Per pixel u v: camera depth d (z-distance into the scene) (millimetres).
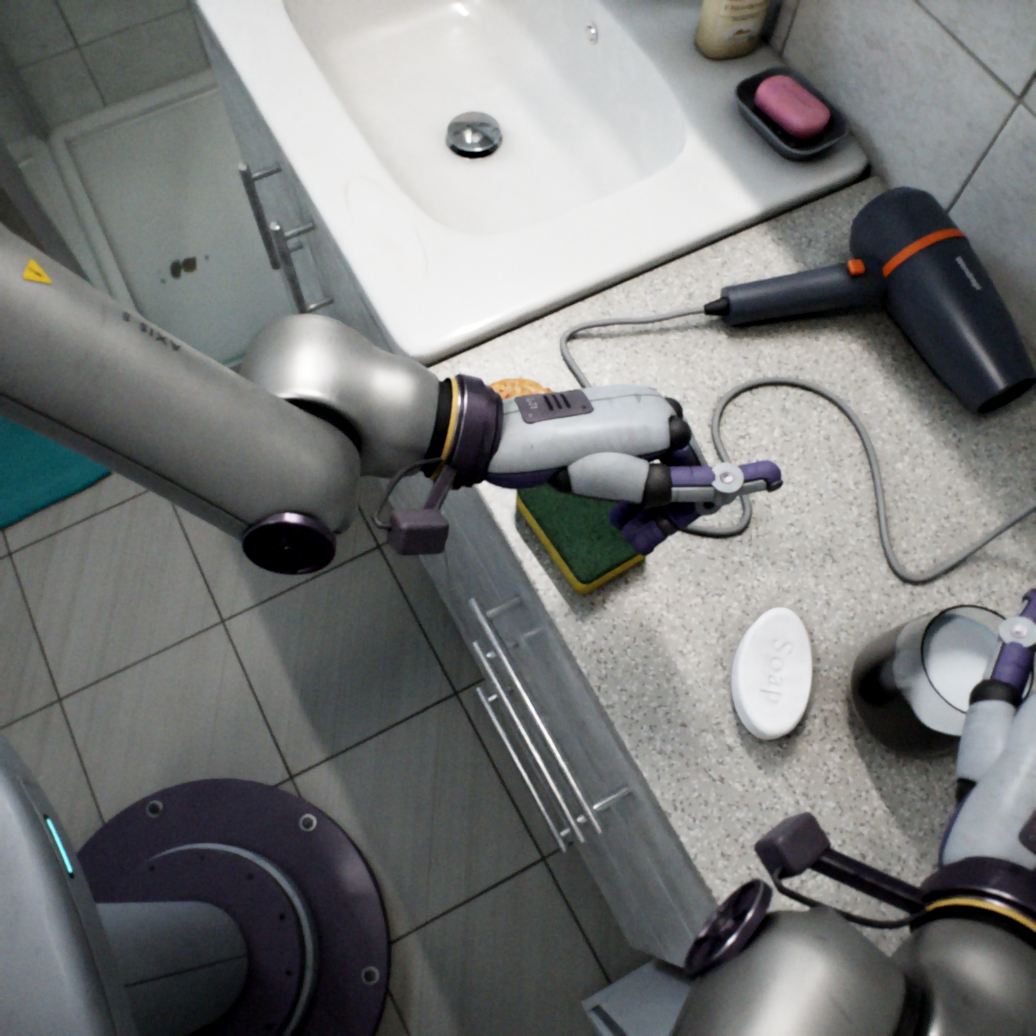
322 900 1335
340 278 923
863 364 757
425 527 426
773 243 806
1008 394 717
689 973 311
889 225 726
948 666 574
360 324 939
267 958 1218
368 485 1655
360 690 1508
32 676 1509
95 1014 605
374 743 1474
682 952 876
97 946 650
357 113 1013
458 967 1344
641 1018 997
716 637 663
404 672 1521
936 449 726
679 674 652
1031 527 700
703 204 808
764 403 741
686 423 496
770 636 634
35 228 1223
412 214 799
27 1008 599
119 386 354
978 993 303
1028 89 662
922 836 609
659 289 784
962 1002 297
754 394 744
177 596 1568
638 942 1161
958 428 734
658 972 1208
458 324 753
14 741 1465
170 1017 926
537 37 1038
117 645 1532
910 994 296
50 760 1454
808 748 632
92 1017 602
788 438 728
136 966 839
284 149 831
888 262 726
